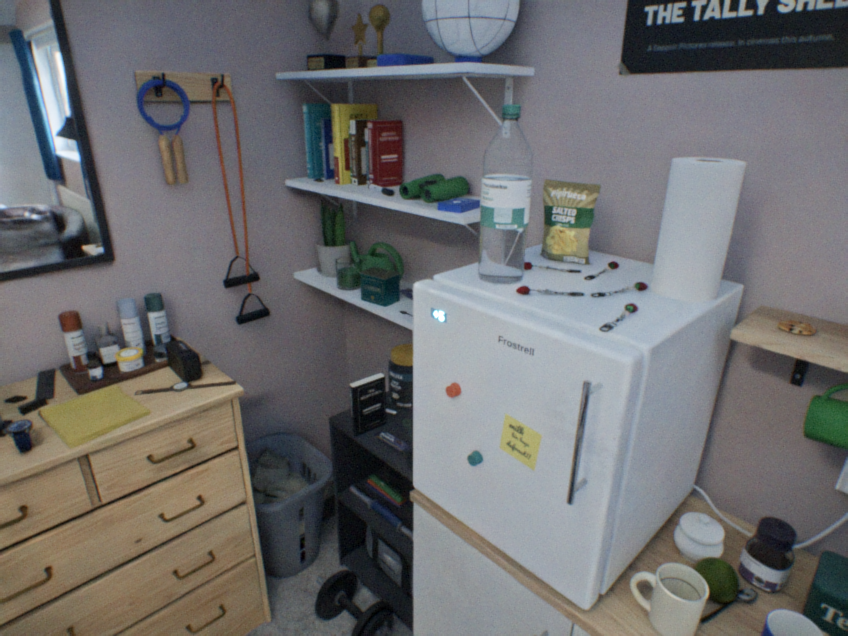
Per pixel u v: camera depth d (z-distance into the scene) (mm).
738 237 1017
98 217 1405
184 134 1514
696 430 1058
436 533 1180
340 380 2198
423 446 1115
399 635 1650
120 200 1448
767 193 963
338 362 2162
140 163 1456
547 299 919
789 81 896
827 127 875
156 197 1510
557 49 1184
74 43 1280
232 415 1379
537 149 1288
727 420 1123
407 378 1666
